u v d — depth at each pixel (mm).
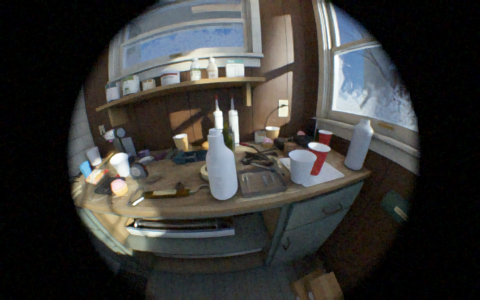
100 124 549
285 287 551
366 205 402
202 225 564
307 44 579
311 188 338
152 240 491
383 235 269
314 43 557
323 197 352
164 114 652
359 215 436
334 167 438
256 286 584
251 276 660
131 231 477
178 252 459
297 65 644
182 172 456
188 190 336
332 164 462
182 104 650
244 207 297
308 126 744
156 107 622
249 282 616
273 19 485
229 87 657
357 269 340
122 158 418
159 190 348
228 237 563
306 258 735
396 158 256
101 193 282
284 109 761
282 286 562
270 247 506
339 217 474
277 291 532
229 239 552
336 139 603
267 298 492
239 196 330
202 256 693
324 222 448
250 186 363
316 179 373
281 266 712
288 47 584
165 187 364
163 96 604
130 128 632
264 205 306
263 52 587
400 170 242
